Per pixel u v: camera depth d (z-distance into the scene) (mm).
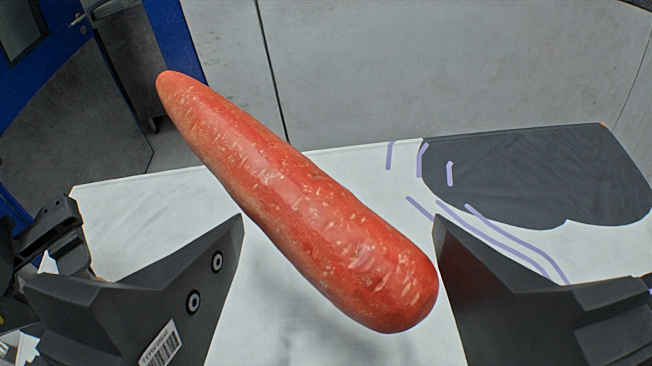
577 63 426
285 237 109
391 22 390
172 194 363
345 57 427
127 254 309
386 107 496
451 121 522
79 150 1167
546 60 427
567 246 253
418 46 417
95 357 53
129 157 1586
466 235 101
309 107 487
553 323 51
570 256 245
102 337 52
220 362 227
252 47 406
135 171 1636
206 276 95
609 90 464
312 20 384
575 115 516
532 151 344
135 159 1647
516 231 276
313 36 401
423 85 467
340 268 103
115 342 53
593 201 280
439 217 117
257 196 111
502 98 487
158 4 339
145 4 336
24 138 827
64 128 1068
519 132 369
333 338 235
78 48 1139
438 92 477
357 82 459
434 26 394
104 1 1429
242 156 114
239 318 254
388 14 381
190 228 326
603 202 276
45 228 153
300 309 255
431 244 282
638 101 480
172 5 344
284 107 484
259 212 112
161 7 343
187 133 123
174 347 76
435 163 349
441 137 377
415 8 374
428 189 326
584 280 225
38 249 154
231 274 113
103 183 395
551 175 315
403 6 372
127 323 59
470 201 308
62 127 1055
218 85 445
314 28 392
